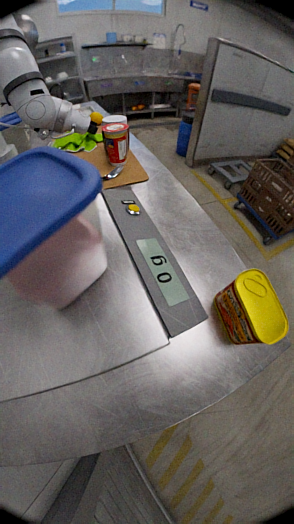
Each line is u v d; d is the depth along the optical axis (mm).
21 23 408
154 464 666
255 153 2109
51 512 141
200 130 1538
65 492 212
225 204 1675
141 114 3101
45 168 134
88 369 168
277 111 1458
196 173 1925
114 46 1788
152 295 228
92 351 178
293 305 1165
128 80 2069
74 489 225
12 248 83
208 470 630
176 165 1995
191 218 360
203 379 217
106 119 395
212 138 1680
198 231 344
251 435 728
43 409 184
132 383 214
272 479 529
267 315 185
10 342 174
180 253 317
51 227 95
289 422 735
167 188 407
